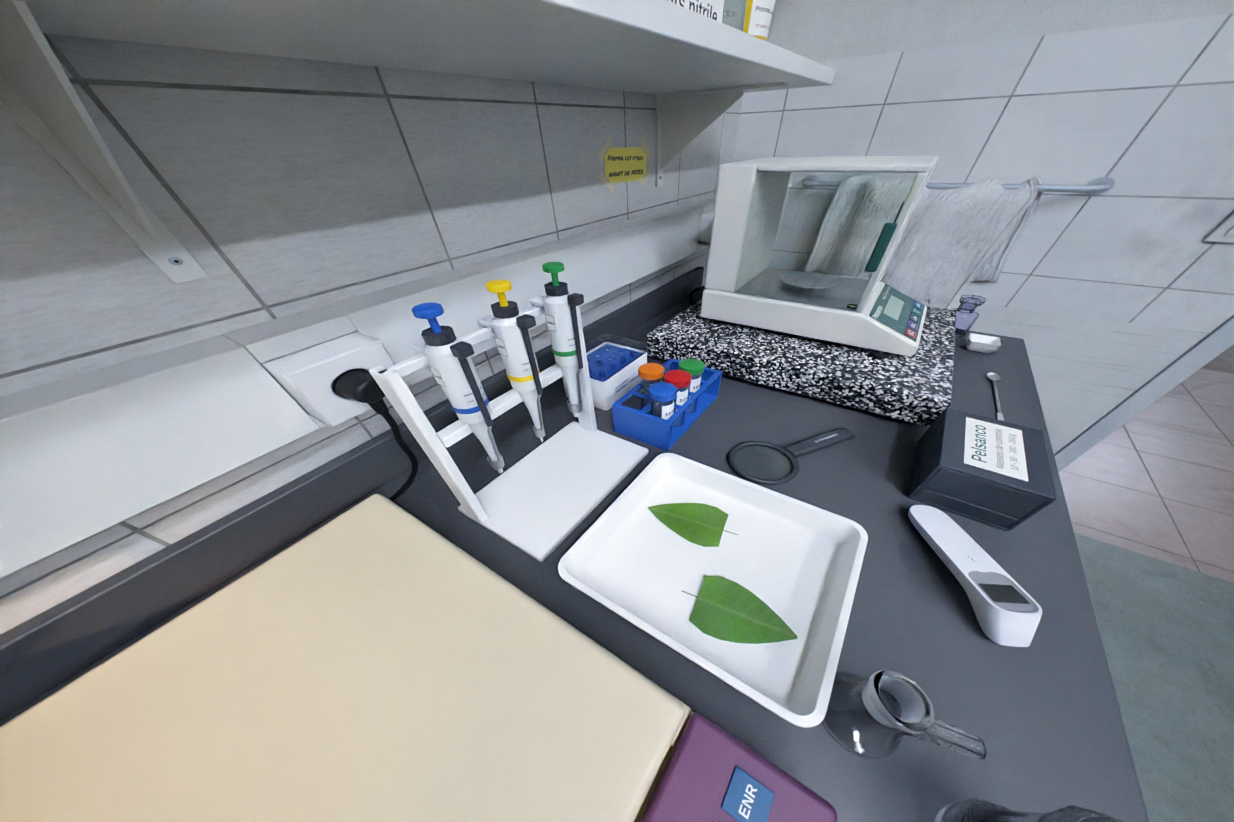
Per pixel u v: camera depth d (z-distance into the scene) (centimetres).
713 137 90.0
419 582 32.0
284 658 27.5
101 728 24.5
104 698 25.9
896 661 32.0
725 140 95.2
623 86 56.4
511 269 51.7
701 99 66.1
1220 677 91.1
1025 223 80.2
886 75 78.9
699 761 23.0
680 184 86.7
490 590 31.2
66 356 28.4
